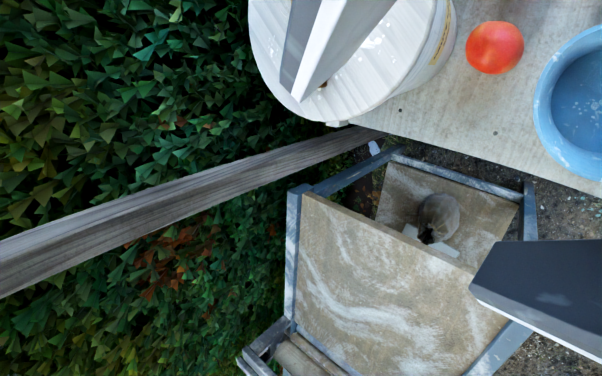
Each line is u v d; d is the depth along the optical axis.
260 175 0.606
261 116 0.789
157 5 0.493
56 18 0.354
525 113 0.362
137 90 0.529
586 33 0.226
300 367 0.844
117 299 0.637
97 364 0.689
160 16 0.475
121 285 0.669
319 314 0.853
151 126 0.572
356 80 0.280
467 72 0.396
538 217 0.972
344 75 0.288
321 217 0.679
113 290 0.648
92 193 0.671
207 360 1.024
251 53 0.692
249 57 0.668
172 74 0.541
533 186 0.920
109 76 0.475
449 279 0.494
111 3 0.401
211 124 0.678
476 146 0.428
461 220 1.010
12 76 0.366
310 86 0.055
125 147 0.538
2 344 0.447
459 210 1.002
